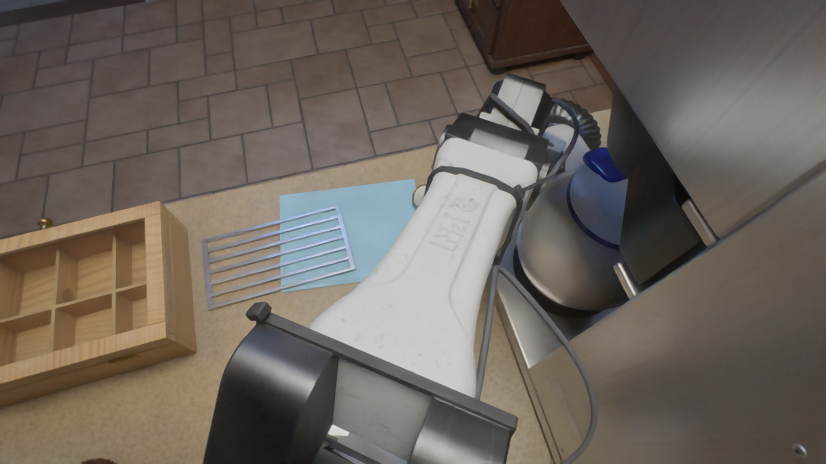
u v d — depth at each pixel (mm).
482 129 294
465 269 188
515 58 1963
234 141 1901
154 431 550
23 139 1921
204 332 608
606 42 252
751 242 189
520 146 287
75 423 554
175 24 2263
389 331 153
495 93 383
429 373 143
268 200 706
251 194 712
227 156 1864
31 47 2194
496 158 266
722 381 224
